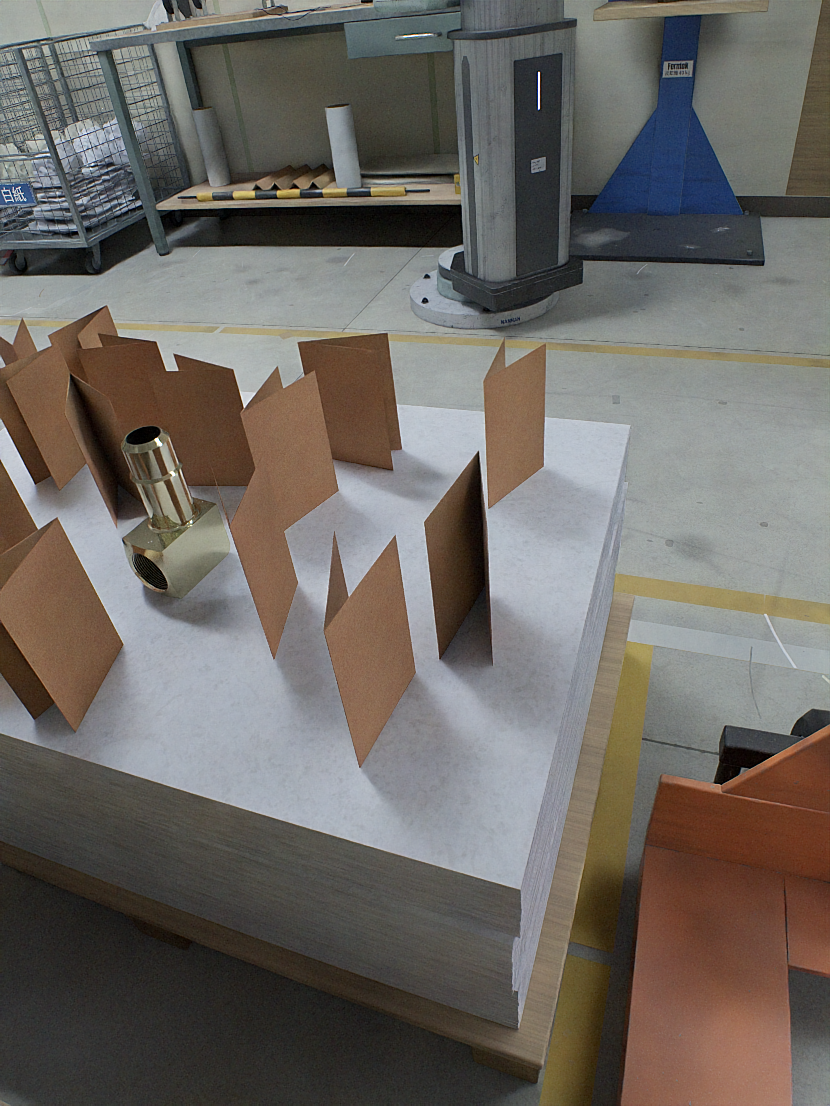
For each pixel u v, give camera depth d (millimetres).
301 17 2273
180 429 822
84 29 3084
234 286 2660
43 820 736
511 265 1971
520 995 612
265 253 2935
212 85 3077
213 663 647
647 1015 684
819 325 1968
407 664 594
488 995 621
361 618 496
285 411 726
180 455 847
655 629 1176
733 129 2579
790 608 1181
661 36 2469
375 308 2353
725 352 1893
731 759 746
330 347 782
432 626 656
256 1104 727
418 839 500
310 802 531
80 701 608
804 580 1228
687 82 2461
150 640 677
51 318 2608
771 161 2604
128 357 855
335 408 835
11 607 524
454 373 1942
